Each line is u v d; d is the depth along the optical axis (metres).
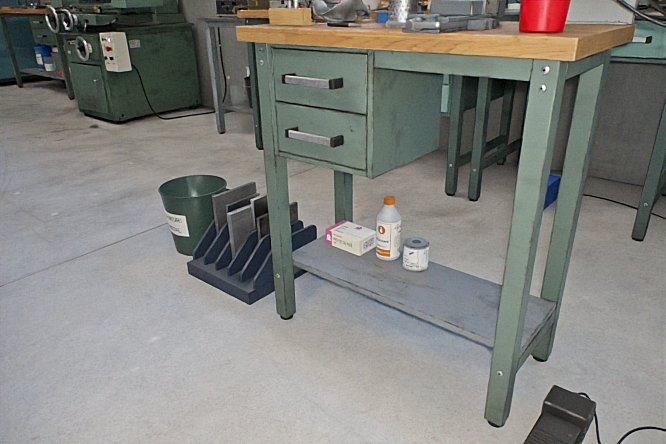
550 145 0.899
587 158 1.141
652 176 1.915
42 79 6.504
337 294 1.713
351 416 1.217
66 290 1.771
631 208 2.333
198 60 4.543
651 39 1.772
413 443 1.141
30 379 1.358
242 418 1.218
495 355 1.104
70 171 2.997
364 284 1.387
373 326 1.545
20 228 2.260
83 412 1.246
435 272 1.439
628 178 2.614
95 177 2.887
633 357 1.392
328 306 1.648
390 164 1.207
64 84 6.083
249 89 3.502
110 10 3.784
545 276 1.285
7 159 3.249
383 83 1.101
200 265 1.813
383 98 1.115
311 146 1.250
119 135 3.763
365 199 2.498
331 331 1.526
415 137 1.265
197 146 3.444
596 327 1.519
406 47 0.960
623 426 1.174
